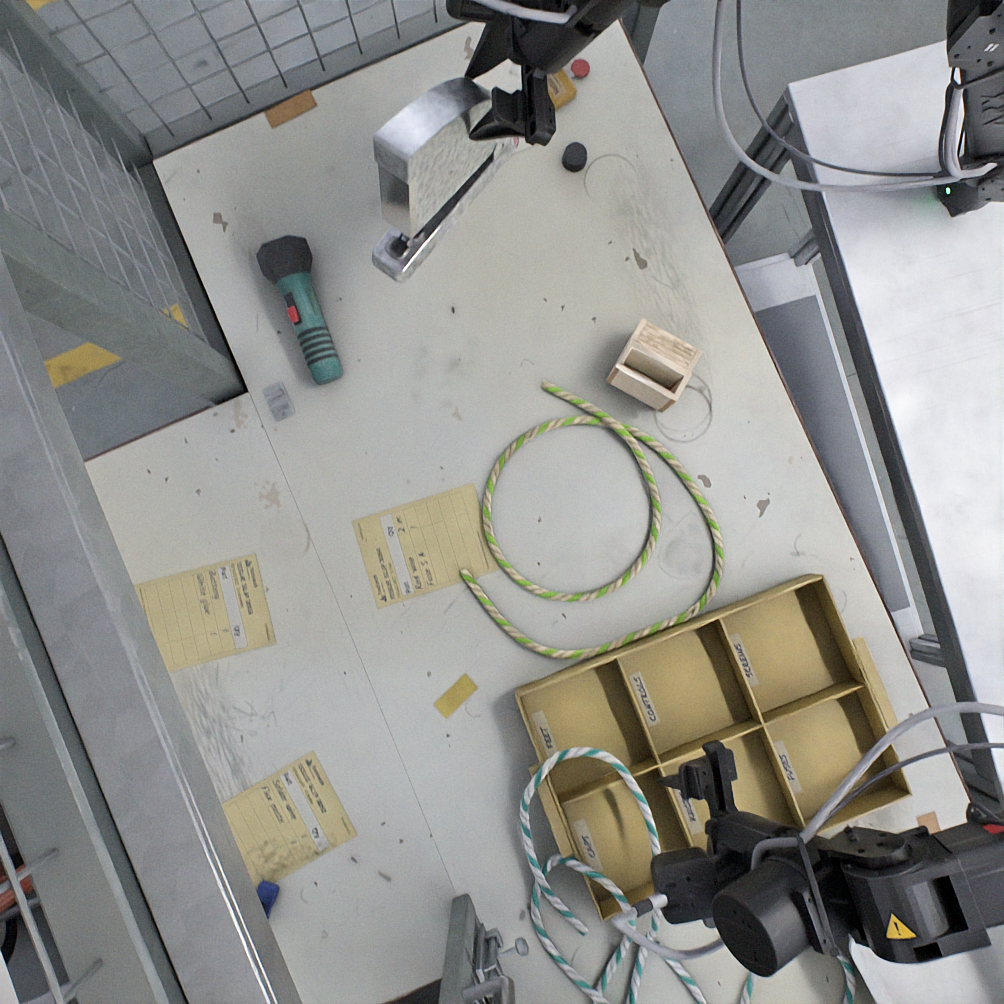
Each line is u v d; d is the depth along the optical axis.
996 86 0.701
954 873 0.543
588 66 0.962
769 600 0.935
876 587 0.939
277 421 0.956
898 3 1.893
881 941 0.559
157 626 0.946
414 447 0.953
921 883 0.547
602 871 0.924
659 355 0.877
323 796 0.935
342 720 0.939
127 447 0.957
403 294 0.962
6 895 1.287
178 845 0.365
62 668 0.369
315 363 0.924
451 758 0.935
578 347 0.956
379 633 0.943
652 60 1.893
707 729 0.930
